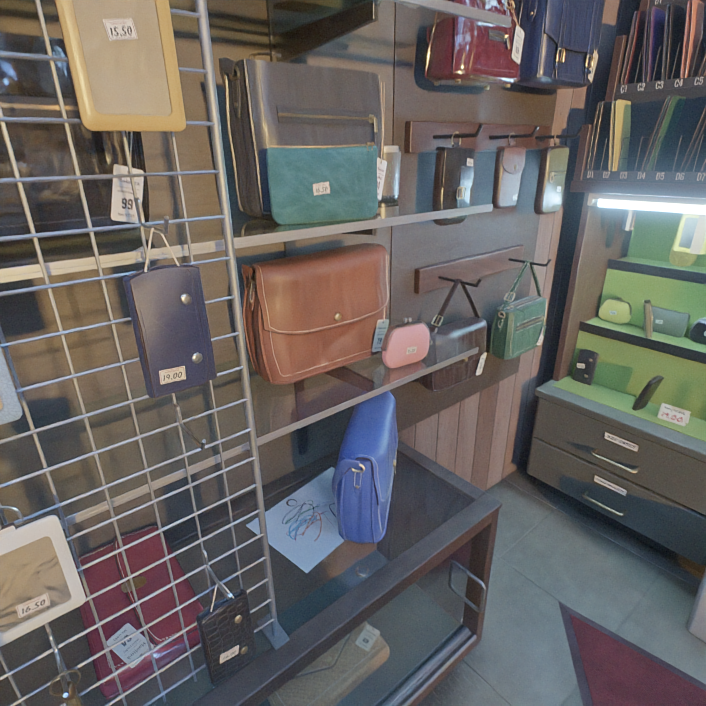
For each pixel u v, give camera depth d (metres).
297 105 0.602
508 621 1.233
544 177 1.177
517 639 1.187
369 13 0.574
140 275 0.377
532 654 1.152
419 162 1.011
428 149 0.992
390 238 1.029
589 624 1.218
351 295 0.759
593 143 1.260
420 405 1.279
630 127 1.256
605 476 1.448
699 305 1.395
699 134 1.075
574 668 1.119
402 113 0.942
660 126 1.128
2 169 0.443
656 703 1.041
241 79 0.567
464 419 1.456
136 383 0.762
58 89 0.343
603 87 1.394
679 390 1.384
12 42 0.428
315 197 0.593
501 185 1.074
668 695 1.056
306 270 0.696
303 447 1.034
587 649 1.155
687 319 1.417
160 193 0.699
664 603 1.273
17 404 0.352
